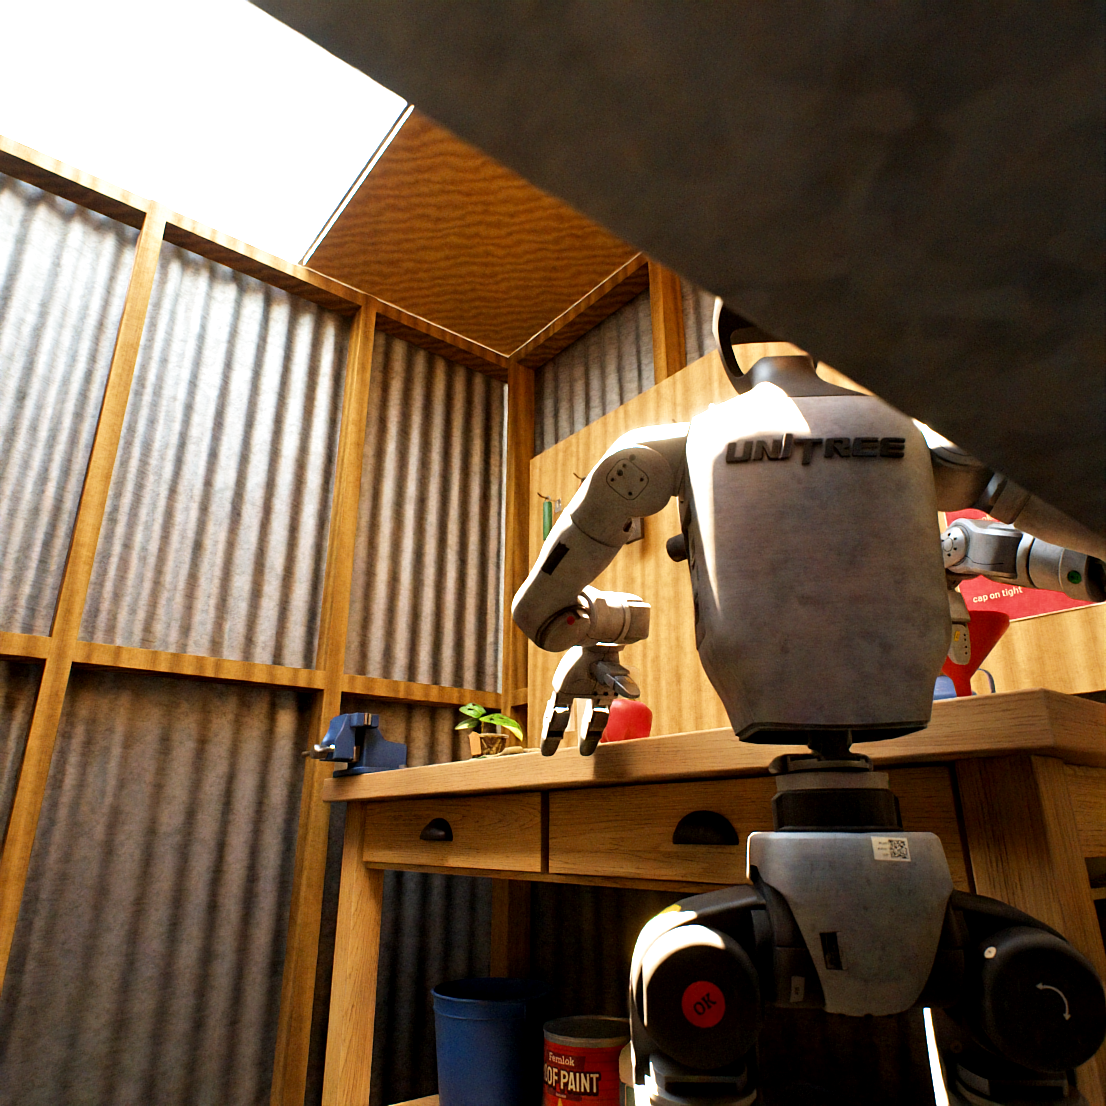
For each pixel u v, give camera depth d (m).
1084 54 0.126
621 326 2.281
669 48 0.124
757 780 0.901
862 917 0.524
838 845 0.545
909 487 0.620
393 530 2.243
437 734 2.170
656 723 1.722
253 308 2.154
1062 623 1.128
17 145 1.784
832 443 0.630
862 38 0.123
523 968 1.810
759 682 0.581
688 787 0.979
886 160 0.145
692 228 0.162
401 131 1.775
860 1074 1.313
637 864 1.020
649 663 1.779
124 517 1.792
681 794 0.986
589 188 0.152
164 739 1.725
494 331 2.488
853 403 0.653
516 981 1.651
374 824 1.620
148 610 1.773
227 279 2.130
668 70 0.128
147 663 1.666
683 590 1.742
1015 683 1.160
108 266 1.926
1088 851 0.750
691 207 0.156
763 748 0.838
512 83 0.130
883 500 0.615
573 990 1.885
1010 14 0.119
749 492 0.624
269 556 2.000
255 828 1.794
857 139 0.141
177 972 1.630
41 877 1.523
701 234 0.163
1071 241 0.166
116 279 1.942
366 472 2.244
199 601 1.860
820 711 0.572
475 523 2.446
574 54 0.125
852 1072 1.321
